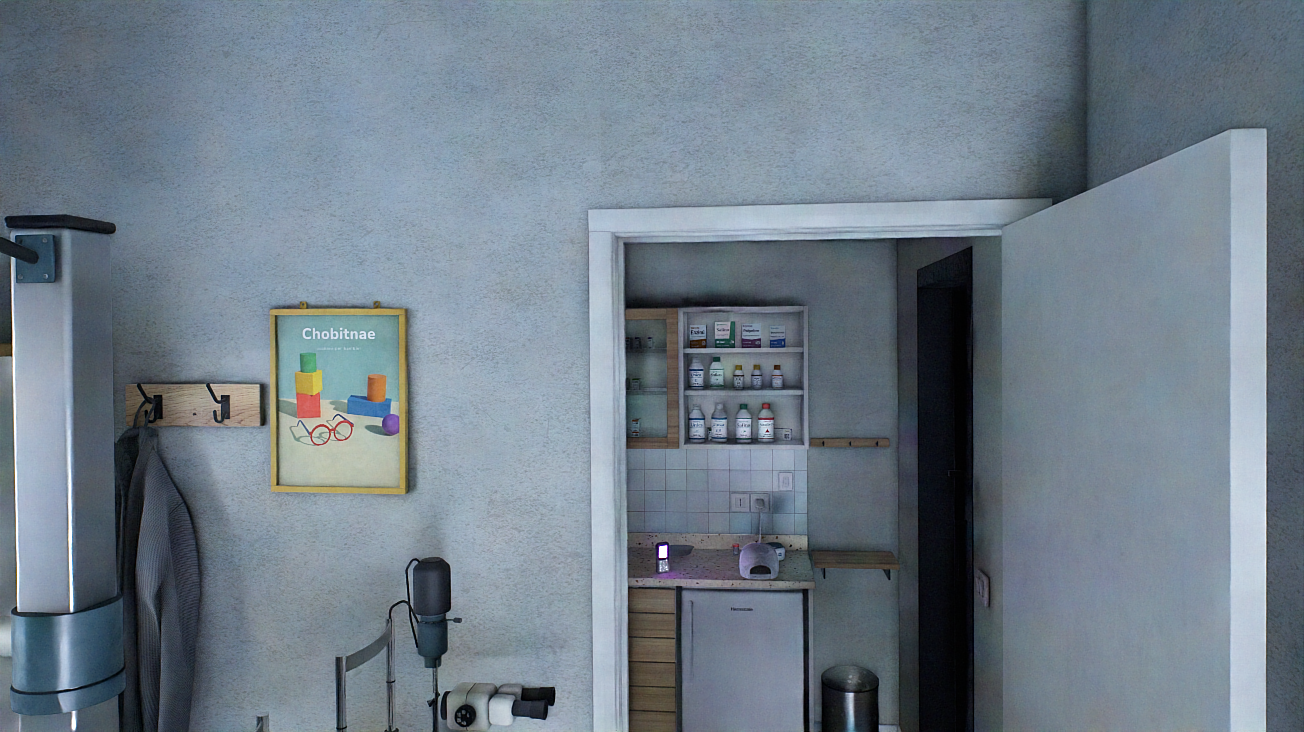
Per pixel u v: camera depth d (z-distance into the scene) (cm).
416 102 202.2
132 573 197.8
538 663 201.0
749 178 194.2
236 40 206.8
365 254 204.1
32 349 108.9
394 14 202.5
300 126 205.4
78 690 108.8
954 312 345.5
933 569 349.4
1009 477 183.7
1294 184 114.9
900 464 394.2
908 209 189.2
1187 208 110.2
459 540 202.6
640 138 196.7
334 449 204.4
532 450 200.4
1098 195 137.3
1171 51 148.4
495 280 200.8
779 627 356.3
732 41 194.2
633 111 196.8
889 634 402.7
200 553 209.6
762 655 357.2
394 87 202.7
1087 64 185.6
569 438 199.5
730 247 408.0
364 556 205.2
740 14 193.9
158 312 209.9
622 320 202.2
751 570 370.7
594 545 197.8
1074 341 147.6
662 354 411.4
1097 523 138.6
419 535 203.6
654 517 413.0
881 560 385.6
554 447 199.9
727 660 358.8
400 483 201.8
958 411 345.9
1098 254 137.5
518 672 201.5
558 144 198.8
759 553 359.2
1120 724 130.8
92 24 210.7
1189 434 110.1
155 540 196.0
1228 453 101.3
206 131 207.9
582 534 199.5
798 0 192.5
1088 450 142.0
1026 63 187.5
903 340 383.9
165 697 196.6
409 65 202.3
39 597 109.2
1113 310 132.1
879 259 400.7
